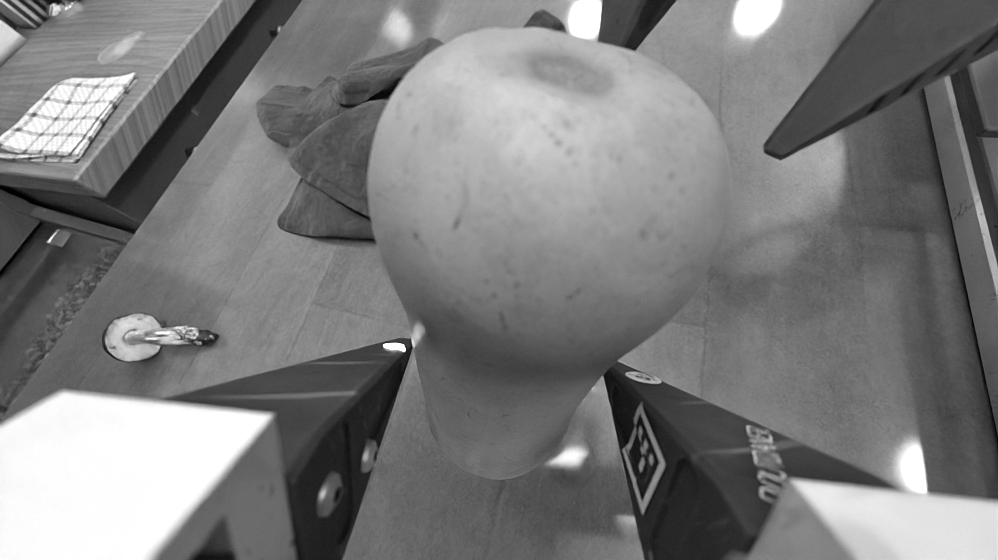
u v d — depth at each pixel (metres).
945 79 0.221
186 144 0.558
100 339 0.291
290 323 0.261
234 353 0.260
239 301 0.279
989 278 0.176
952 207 0.202
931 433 0.167
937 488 0.159
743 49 0.282
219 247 0.307
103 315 0.301
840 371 0.184
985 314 0.175
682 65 0.288
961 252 0.192
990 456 0.160
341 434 0.059
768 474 0.050
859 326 0.190
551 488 0.188
